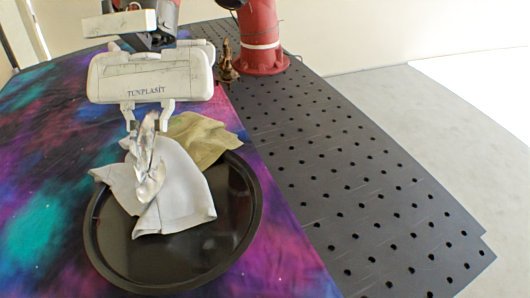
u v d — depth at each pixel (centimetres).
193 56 36.7
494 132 214.4
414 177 54.5
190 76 36.8
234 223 46.9
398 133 213.2
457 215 46.5
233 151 61.4
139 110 75.1
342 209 49.2
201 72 36.8
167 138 58.6
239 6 63.4
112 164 53.9
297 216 48.4
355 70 297.5
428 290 36.4
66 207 49.1
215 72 92.1
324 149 61.6
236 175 55.5
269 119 70.5
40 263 39.2
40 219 46.4
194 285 36.8
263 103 76.3
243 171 54.9
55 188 52.9
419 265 39.8
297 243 44.2
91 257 39.2
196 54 36.7
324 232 45.7
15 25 127.1
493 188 164.9
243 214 48.3
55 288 36.2
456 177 174.8
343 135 65.3
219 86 83.0
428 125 221.6
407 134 212.2
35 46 150.2
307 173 56.2
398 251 42.1
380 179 54.4
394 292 36.8
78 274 38.6
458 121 226.8
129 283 36.4
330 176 55.4
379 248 42.8
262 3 78.6
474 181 171.0
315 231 45.9
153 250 42.6
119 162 59.2
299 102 76.5
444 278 37.5
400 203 49.6
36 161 59.7
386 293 36.9
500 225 141.6
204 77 36.8
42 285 36.2
